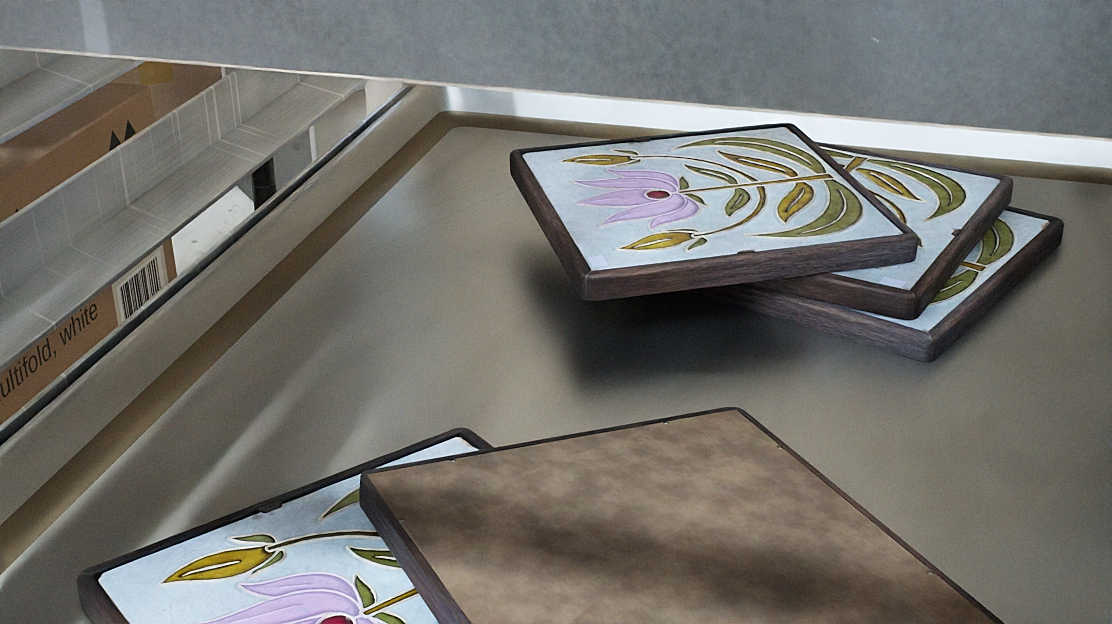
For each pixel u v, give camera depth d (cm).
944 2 19.1
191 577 51.2
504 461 54.6
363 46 21.8
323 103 76.2
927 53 19.5
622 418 62.4
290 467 59.5
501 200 83.3
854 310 68.2
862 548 50.9
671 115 91.5
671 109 91.5
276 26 22.1
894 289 67.0
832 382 64.8
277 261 75.2
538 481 53.5
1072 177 85.1
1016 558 53.5
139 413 63.1
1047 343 67.7
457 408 63.3
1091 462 59.0
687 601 47.3
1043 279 73.5
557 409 63.1
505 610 46.2
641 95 20.9
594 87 21.0
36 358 131.7
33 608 51.8
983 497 56.9
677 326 69.6
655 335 68.9
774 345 67.9
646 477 54.3
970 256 73.2
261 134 72.3
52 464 58.4
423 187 85.1
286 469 59.3
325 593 50.3
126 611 49.7
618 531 50.8
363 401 64.0
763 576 48.9
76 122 136.4
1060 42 18.9
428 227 80.2
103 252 60.4
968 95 19.6
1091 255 75.9
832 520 52.4
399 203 83.1
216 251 72.8
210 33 22.4
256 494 57.8
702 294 72.5
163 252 151.9
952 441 60.5
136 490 58.2
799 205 72.5
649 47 20.5
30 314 55.6
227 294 71.0
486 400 63.9
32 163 128.1
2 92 54.8
